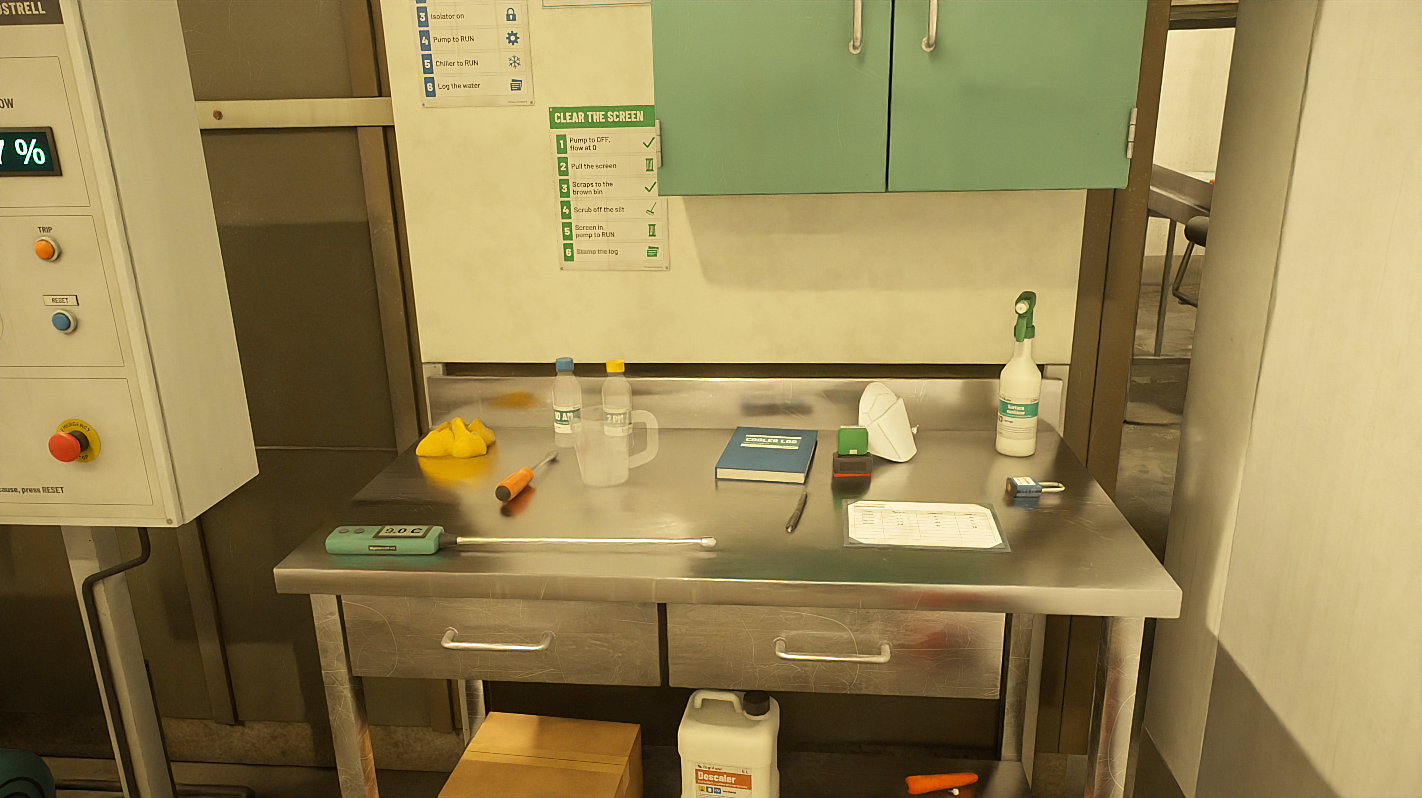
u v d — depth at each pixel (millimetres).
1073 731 2045
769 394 1808
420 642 1361
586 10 1672
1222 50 7125
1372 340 1220
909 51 1379
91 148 1140
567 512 1478
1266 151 1497
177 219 1275
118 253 1176
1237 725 1584
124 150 1175
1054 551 1314
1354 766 1256
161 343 1244
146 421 1240
